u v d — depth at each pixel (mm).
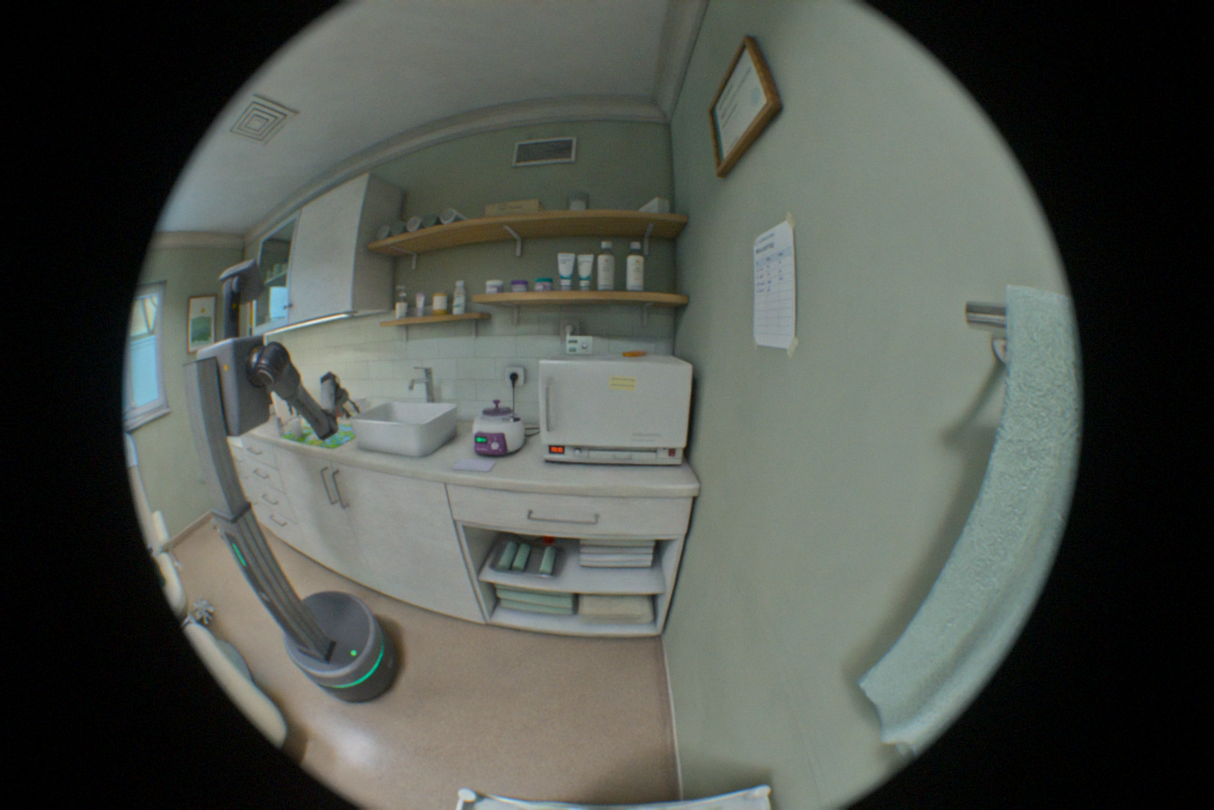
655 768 444
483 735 542
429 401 1269
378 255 1101
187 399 219
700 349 914
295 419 950
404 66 470
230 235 845
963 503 101
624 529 901
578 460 981
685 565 919
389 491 906
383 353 1344
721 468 701
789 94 234
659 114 1032
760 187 430
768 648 332
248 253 1151
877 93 88
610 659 1005
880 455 218
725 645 488
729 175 556
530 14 374
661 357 1067
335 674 424
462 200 1179
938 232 111
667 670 872
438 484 887
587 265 1094
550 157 1121
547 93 921
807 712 170
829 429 313
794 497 378
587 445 935
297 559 1089
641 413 907
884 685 61
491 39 479
